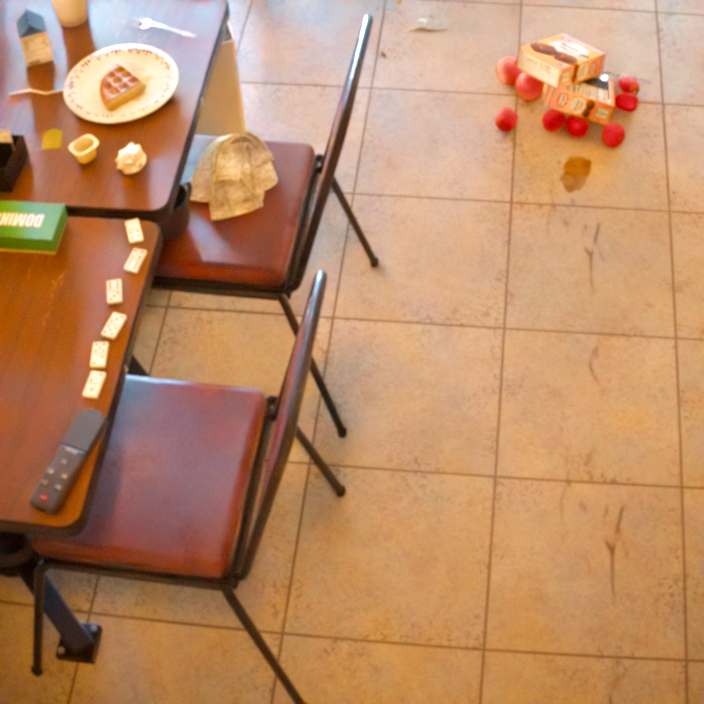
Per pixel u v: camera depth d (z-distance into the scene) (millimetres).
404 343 2996
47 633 2519
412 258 3165
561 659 2472
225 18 2627
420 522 2685
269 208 2654
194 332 3027
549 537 2655
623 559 2615
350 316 3050
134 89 2443
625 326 3015
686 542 2636
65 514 1864
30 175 2330
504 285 3104
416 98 3545
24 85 2496
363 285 3112
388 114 3505
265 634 2520
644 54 3654
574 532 2661
